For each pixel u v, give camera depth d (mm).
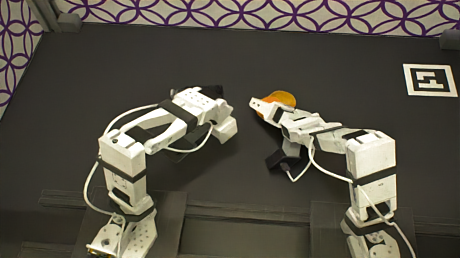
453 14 917
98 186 762
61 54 987
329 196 778
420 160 814
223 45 991
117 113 892
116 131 531
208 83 930
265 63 958
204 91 634
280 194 783
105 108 900
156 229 715
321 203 734
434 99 892
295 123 718
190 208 746
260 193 785
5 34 878
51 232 754
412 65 944
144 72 952
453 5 894
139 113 890
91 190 796
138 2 964
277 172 808
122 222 649
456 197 772
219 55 974
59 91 928
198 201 747
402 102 890
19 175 817
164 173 812
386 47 975
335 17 954
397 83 918
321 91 911
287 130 714
